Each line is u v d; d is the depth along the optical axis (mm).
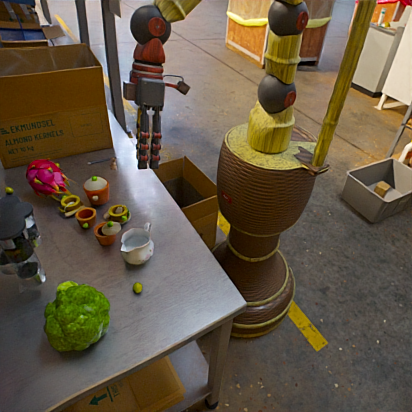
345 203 2480
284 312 1543
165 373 1100
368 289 1856
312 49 5189
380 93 4592
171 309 748
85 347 619
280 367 1442
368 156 3136
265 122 1019
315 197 2489
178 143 2849
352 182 2379
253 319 1461
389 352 1562
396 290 1877
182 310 750
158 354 668
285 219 1166
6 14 2745
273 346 1515
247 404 1301
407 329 1677
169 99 3560
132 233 828
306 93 4312
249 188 1054
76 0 2186
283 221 1170
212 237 1813
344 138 3382
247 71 4709
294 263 1932
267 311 1474
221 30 6601
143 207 1005
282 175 1021
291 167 1029
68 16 6230
